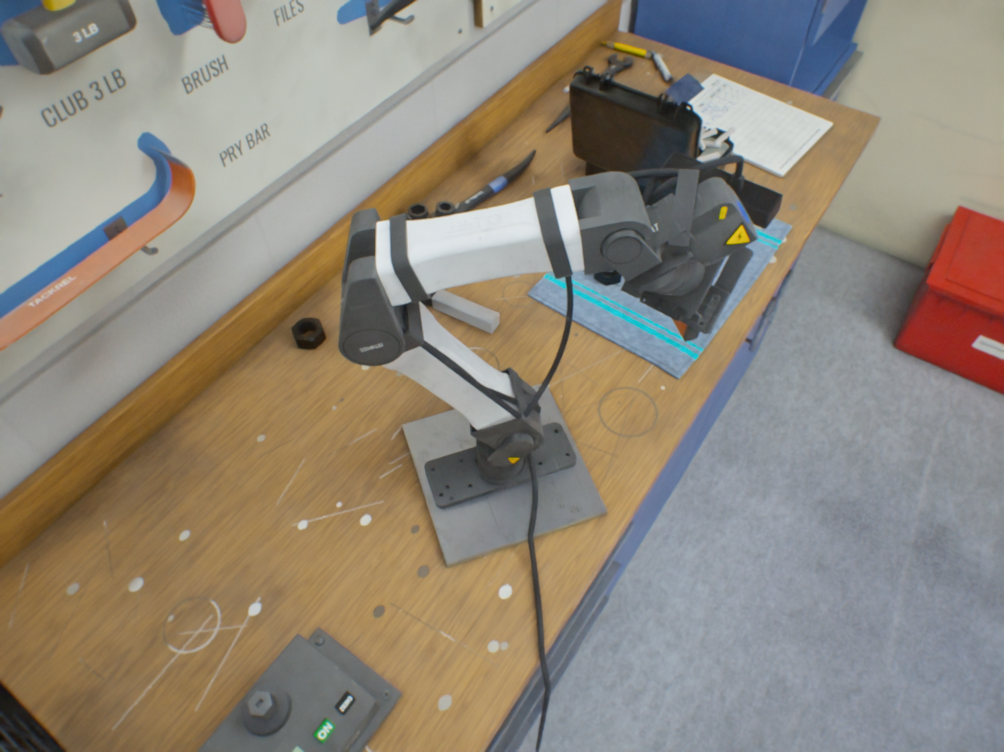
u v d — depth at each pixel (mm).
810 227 1290
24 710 1039
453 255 637
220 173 921
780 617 1778
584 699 1668
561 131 1468
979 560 1861
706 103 1515
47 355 856
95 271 785
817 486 1994
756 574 1845
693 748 1604
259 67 896
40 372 858
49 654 853
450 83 1282
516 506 954
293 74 947
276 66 917
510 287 1207
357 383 1090
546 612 880
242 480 992
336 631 868
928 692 1669
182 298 991
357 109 1081
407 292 653
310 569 915
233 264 1042
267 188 1030
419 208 1285
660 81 1576
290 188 1068
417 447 1010
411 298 660
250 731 734
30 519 920
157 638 864
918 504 1958
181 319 1007
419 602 888
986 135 2102
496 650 853
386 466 1004
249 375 1101
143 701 821
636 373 1097
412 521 954
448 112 1318
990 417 2125
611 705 1660
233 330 1076
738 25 1622
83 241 804
